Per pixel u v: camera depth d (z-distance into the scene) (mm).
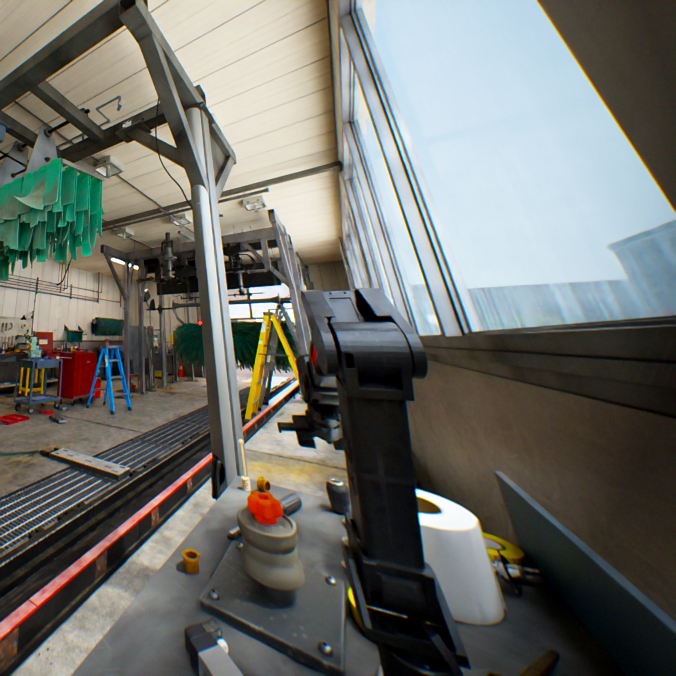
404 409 313
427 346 1679
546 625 415
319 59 2673
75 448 3681
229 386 1790
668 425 426
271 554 441
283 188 4944
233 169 4412
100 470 2973
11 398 6675
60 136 3730
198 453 3477
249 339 7538
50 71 2283
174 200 5413
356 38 1871
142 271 7585
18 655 1244
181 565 518
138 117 2859
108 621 1432
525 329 836
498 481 601
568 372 589
